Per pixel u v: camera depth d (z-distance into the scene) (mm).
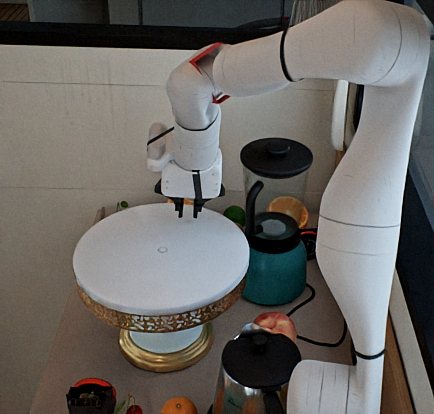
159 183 1178
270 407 954
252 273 1337
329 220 752
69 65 1476
